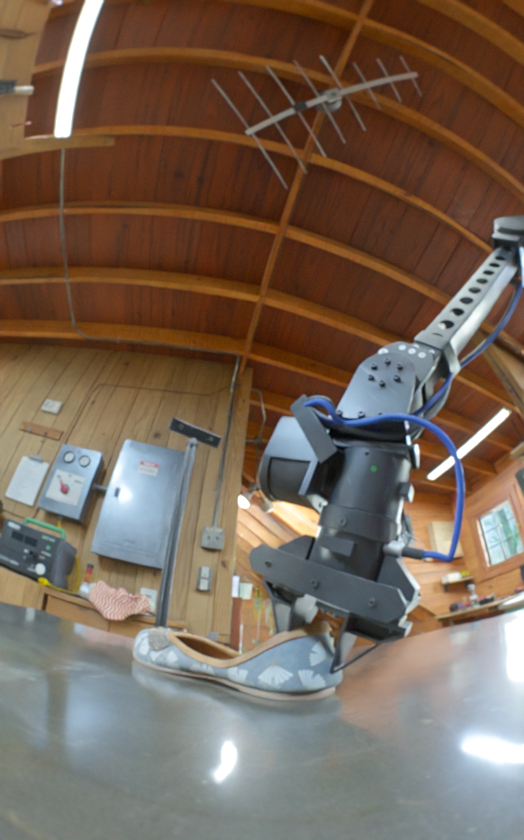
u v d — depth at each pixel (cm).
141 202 122.2
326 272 168.8
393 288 168.9
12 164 74.3
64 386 171.6
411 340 196.0
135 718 7.3
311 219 143.7
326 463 21.1
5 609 19.4
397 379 21.1
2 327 152.7
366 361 24.1
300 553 20.3
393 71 63.4
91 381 181.8
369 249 152.4
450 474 318.0
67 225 122.0
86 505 126.0
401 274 146.7
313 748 6.3
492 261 27.8
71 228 124.5
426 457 297.8
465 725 5.3
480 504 298.8
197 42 50.8
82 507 120.9
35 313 163.7
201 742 6.4
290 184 128.2
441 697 9.4
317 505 21.8
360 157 110.1
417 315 180.0
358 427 21.2
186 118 89.4
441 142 90.6
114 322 187.0
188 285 159.0
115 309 178.7
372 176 107.1
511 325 165.6
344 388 242.0
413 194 120.1
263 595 564.9
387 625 14.3
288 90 81.4
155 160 106.0
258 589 566.1
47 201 104.5
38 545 86.7
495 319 166.2
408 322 185.6
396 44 46.3
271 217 144.2
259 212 141.2
